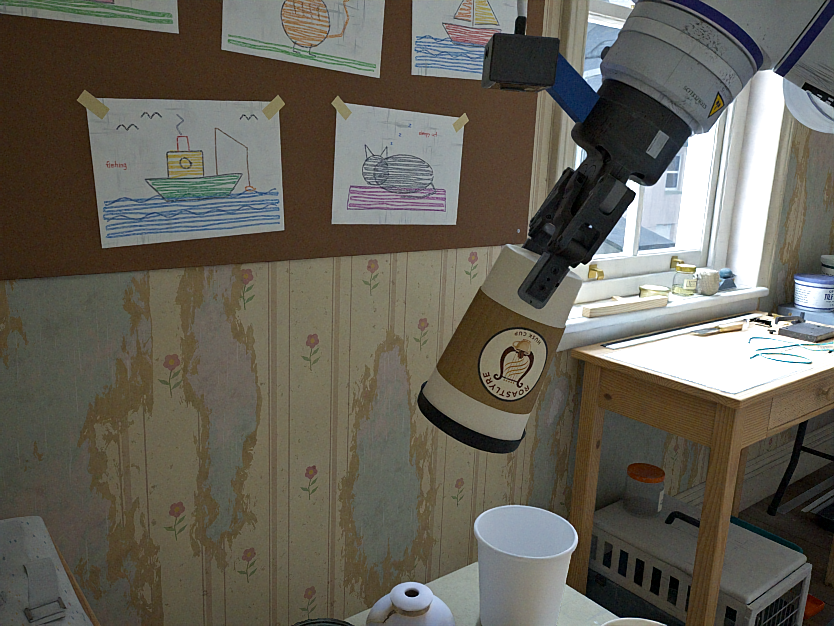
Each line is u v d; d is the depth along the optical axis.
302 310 1.316
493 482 1.752
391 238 1.402
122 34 1.030
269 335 1.284
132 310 1.124
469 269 1.558
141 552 1.215
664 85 0.487
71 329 1.073
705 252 2.389
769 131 2.280
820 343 1.942
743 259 2.391
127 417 1.153
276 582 1.404
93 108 1.025
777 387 1.551
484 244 1.562
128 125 1.059
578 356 1.770
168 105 1.088
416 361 1.516
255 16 1.144
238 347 1.251
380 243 1.388
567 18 1.569
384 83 1.321
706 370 1.639
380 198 1.366
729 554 1.783
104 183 1.054
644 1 0.510
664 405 1.642
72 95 1.006
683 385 1.552
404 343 1.485
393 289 1.438
